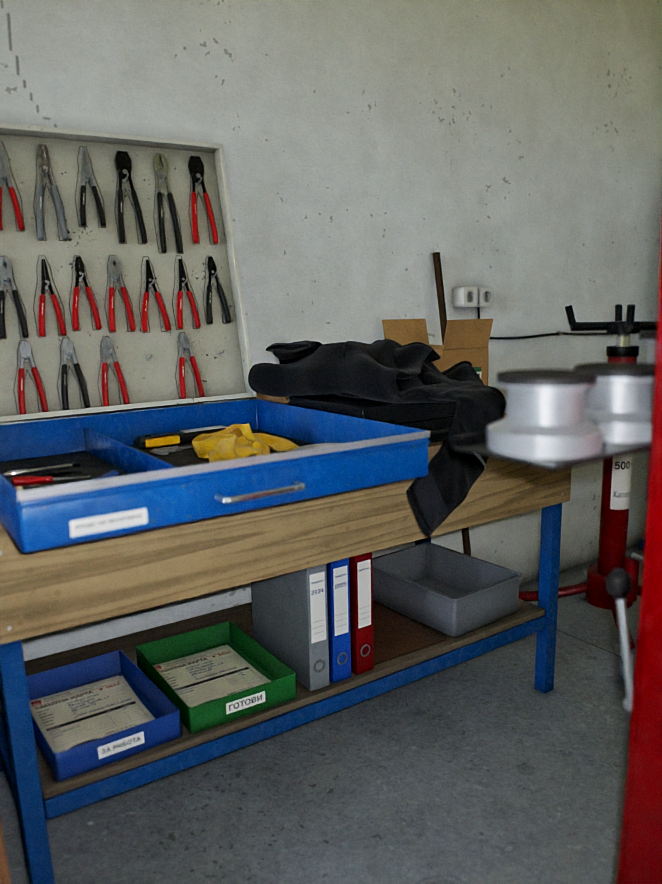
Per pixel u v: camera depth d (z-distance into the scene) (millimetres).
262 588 1748
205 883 1375
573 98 2643
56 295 1651
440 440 1690
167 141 1783
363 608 1646
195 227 1833
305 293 2118
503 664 2218
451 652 1801
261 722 1510
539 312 2695
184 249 1830
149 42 1763
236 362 1892
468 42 2327
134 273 1755
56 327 1647
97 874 1399
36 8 1608
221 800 1621
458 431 1476
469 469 1504
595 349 2914
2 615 1162
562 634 2408
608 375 894
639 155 2909
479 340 2080
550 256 2687
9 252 1599
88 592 1238
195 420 1785
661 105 2950
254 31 1912
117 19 1712
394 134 2215
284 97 1990
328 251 2142
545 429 819
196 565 1348
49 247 1648
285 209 2042
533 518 2842
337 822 1542
